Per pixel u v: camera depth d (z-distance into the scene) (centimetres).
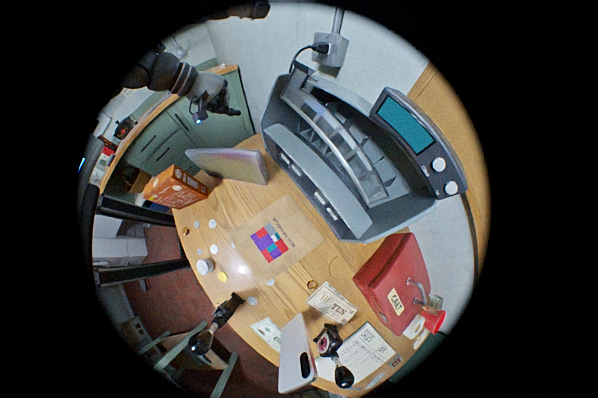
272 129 22.0
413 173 10.1
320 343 13.7
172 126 42.8
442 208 11.3
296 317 18.6
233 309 15.9
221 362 40.5
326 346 12.2
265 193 26.8
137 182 51.1
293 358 8.5
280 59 20.6
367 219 16.7
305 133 28.1
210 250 23.4
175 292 78.3
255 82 40.9
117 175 39.4
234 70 37.1
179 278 83.7
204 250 23.4
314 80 10.6
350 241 18.4
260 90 44.3
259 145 30.8
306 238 23.3
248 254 23.2
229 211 25.8
